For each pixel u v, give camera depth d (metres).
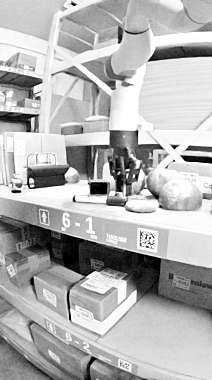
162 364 0.448
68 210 0.471
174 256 0.367
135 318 0.640
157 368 0.436
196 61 0.836
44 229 0.977
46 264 0.849
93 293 0.555
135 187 0.653
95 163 1.648
